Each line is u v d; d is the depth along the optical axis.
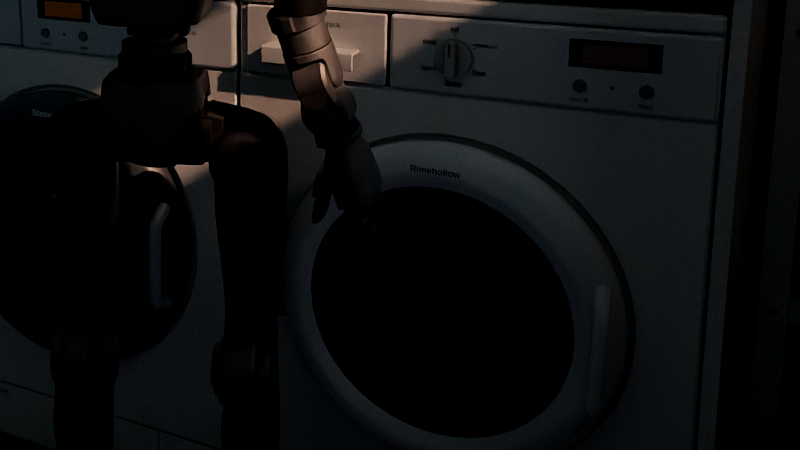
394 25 1.572
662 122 1.415
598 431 1.540
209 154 1.563
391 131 1.611
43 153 1.604
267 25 1.678
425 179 1.550
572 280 1.468
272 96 1.703
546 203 1.476
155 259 1.773
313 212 1.513
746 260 1.556
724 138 1.380
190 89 1.516
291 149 1.704
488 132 1.536
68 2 1.868
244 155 1.525
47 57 1.922
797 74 1.455
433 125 1.575
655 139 1.424
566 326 1.506
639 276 1.469
